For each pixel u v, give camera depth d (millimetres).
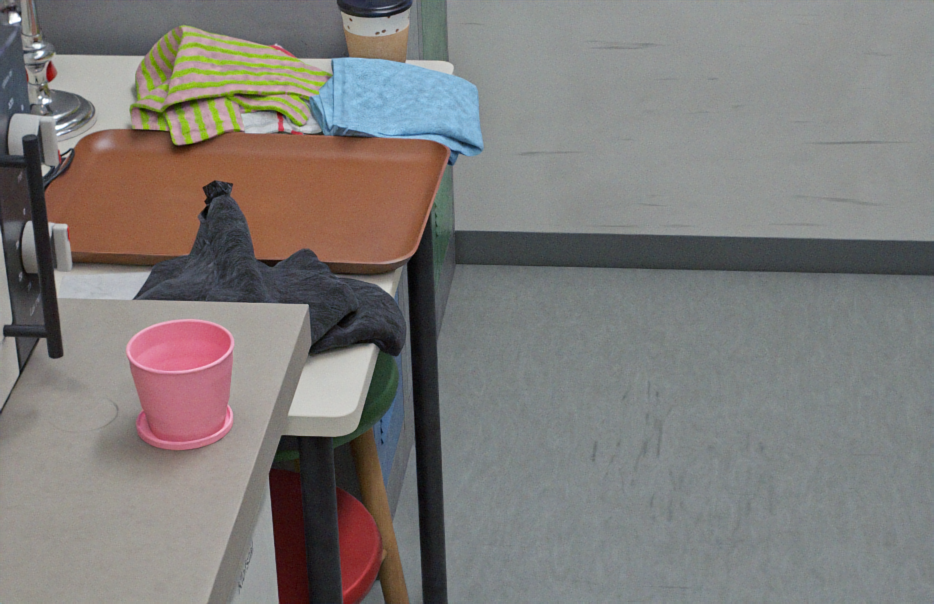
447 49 3899
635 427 3639
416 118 2741
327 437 2308
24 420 1952
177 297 2299
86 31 3005
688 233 4021
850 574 3305
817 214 3980
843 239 3992
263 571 2091
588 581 3311
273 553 2133
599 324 3903
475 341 3870
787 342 3836
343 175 2669
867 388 3712
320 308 2344
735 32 3854
